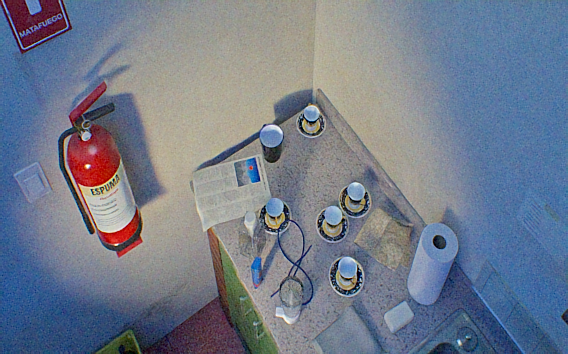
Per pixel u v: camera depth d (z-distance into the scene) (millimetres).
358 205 1908
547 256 1376
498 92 1313
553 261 1364
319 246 1846
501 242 1516
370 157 1961
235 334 2642
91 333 2250
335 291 1763
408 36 1534
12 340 1969
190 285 2514
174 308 2546
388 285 1774
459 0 1312
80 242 1889
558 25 1098
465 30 1332
